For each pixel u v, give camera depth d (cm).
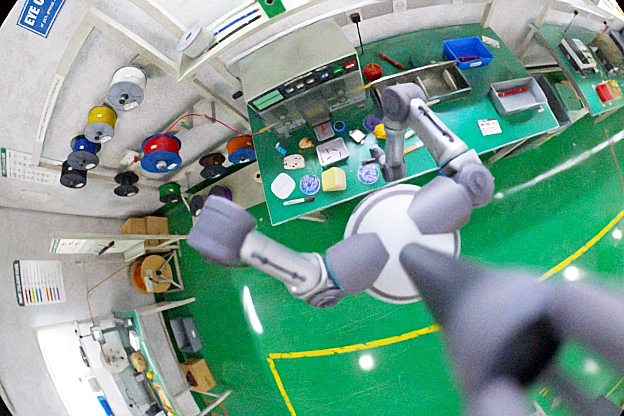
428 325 137.5
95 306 130.7
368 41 89.8
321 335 161.3
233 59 76.2
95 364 99.4
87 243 93.1
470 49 71.1
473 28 70.3
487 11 56.2
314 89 69.8
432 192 35.1
